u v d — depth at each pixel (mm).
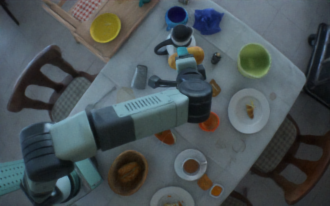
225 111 1002
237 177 966
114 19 1056
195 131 1001
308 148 1662
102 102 1039
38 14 1948
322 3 1792
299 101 1712
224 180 968
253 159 970
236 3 1835
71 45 1880
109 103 1037
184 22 1003
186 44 857
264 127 983
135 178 983
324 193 1597
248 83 1009
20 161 744
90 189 765
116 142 398
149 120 412
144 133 421
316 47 1460
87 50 1864
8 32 1957
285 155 1242
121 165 993
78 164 812
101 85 1048
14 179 648
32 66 1040
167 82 554
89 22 1073
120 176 946
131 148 1008
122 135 398
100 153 1014
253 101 991
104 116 390
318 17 1779
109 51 1048
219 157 981
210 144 990
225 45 1034
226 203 1210
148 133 426
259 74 939
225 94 1010
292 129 1233
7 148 1818
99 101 1040
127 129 397
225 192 962
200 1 1066
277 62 1011
